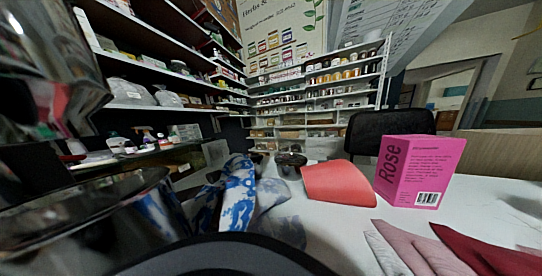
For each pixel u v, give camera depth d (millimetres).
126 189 113
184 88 986
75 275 54
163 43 723
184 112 881
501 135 735
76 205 90
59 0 59
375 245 123
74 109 64
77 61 61
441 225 144
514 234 130
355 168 171
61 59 56
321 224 158
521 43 1348
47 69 52
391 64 1667
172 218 95
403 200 172
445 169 148
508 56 1427
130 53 726
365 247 128
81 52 64
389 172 180
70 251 52
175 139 722
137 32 626
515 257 105
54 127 59
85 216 94
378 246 122
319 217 169
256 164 290
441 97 3609
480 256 105
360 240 135
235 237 53
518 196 181
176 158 924
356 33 1310
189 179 308
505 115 1462
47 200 79
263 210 165
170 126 850
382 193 196
